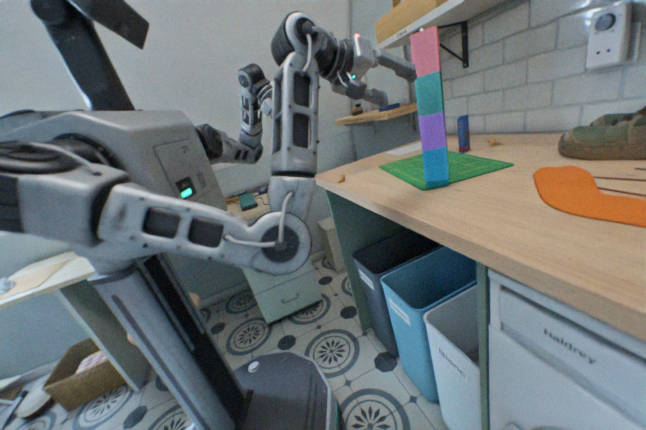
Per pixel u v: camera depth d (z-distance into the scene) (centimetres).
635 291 25.2
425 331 85.5
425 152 59.9
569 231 35.7
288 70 37.3
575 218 38.0
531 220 40.4
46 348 172.7
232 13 129.9
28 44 108.6
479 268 45.3
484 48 90.0
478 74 95.1
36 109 122.2
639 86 61.0
